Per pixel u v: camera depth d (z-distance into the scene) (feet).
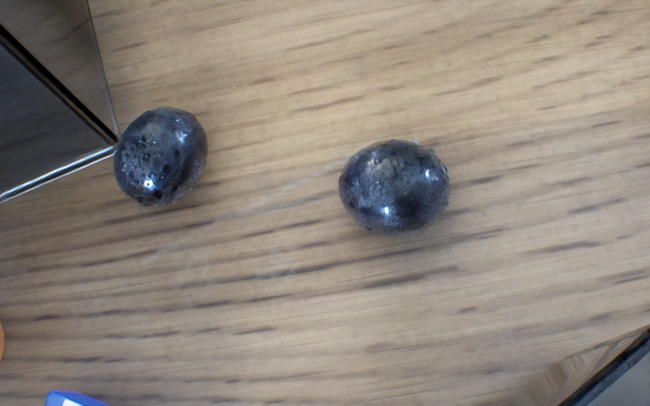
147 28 0.728
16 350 0.649
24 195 0.693
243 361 0.622
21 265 0.672
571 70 0.659
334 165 0.661
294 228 0.649
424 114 0.664
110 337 0.642
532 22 0.677
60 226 0.678
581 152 0.636
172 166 0.610
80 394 0.618
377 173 0.573
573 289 0.604
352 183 0.585
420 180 0.572
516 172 0.638
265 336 0.626
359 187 0.579
